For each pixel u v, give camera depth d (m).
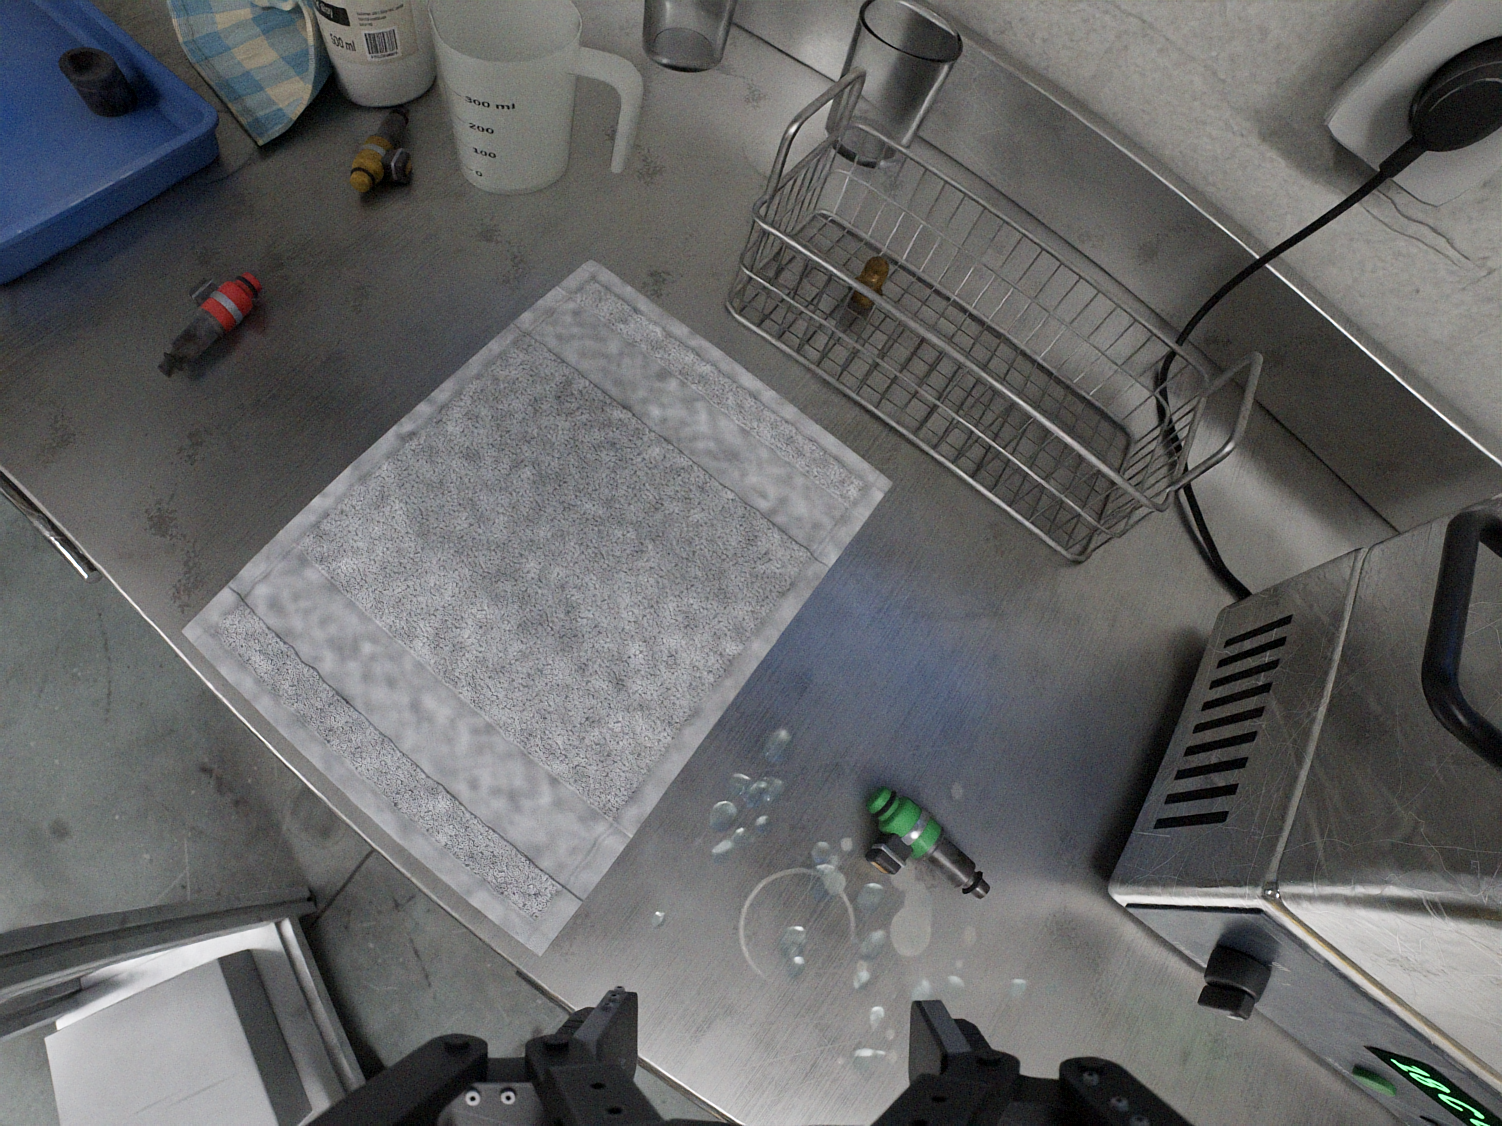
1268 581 0.461
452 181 0.436
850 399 0.435
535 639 0.351
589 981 0.311
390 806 0.314
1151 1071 0.340
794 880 0.342
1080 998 0.347
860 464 0.416
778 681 0.372
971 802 0.371
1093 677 0.408
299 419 0.367
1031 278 0.504
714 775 0.352
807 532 0.396
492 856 0.317
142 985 0.839
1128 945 0.361
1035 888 0.362
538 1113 0.122
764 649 0.372
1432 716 0.231
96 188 0.355
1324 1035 0.311
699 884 0.334
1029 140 0.482
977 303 0.483
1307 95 0.372
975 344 0.470
